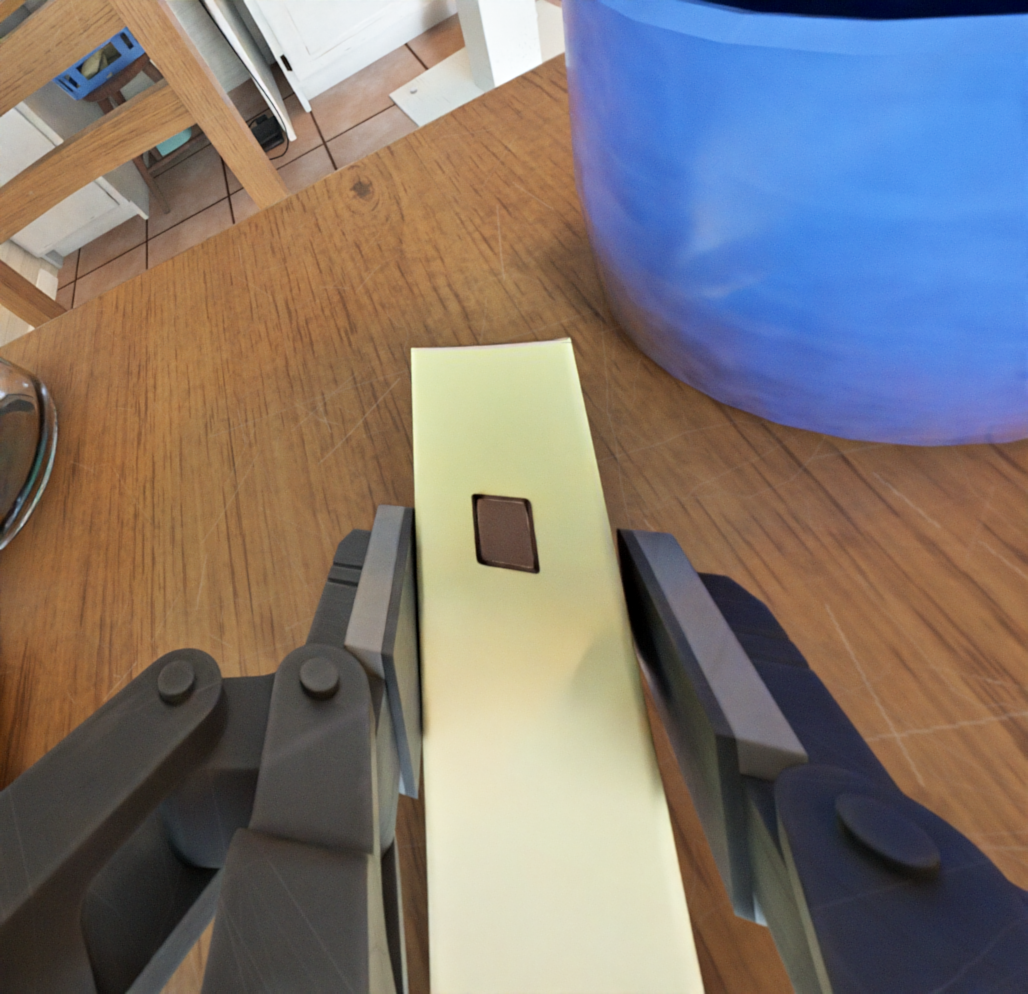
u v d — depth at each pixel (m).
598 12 0.059
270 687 0.068
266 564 0.136
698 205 0.063
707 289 0.073
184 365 0.194
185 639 0.137
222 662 0.129
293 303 0.181
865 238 0.052
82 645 0.153
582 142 0.081
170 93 0.469
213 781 0.060
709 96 0.052
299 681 0.063
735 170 0.056
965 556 0.078
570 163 0.151
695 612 0.063
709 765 0.053
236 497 0.152
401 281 0.161
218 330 0.194
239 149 0.509
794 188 0.052
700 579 0.068
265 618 0.129
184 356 0.197
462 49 1.264
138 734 0.060
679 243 0.071
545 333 0.129
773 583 0.087
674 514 0.098
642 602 0.072
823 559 0.086
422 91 1.262
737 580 0.089
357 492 0.133
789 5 0.095
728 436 0.100
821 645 0.081
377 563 0.082
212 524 0.151
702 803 0.058
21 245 1.705
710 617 0.062
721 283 0.070
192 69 0.451
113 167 0.541
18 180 0.546
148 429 0.186
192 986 0.100
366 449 0.138
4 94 0.484
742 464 0.097
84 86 1.342
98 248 1.760
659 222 0.072
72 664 0.152
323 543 0.131
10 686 0.160
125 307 0.236
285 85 1.661
